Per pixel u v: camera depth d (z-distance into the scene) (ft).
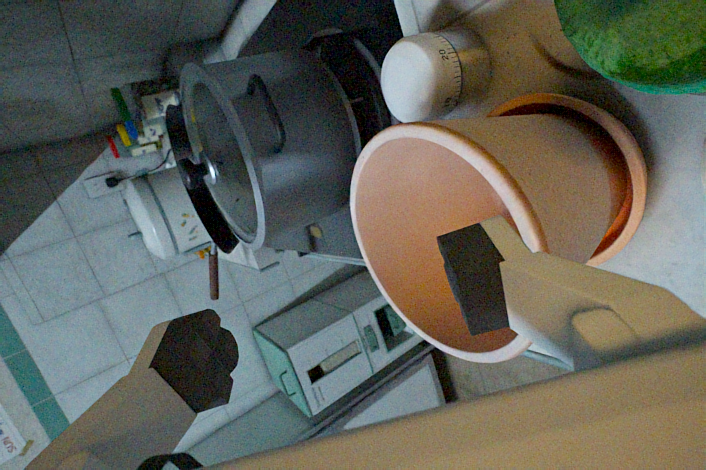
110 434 0.246
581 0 0.335
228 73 1.236
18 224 4.501
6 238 4.454
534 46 0.837
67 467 0.217
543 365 4.770
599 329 0.175
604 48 0.336
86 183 4.785
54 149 4.643
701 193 0.707
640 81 0.344
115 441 0.249
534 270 0.221
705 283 0.755
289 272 6.247
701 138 0.678
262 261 3.436
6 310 4.498
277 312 6.165
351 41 1.408
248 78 1.237
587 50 0.354
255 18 2.569
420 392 5.936
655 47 0.309
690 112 0.677
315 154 1.296
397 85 0.926
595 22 0.332
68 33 2.367
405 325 5.931
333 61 1.423
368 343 5.493
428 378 6.010
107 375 5.016
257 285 5.986
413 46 0.857
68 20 2.232
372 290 5.864
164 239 3.565
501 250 0.245
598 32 0.334
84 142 4.787
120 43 2.702
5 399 4.535
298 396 5.046
